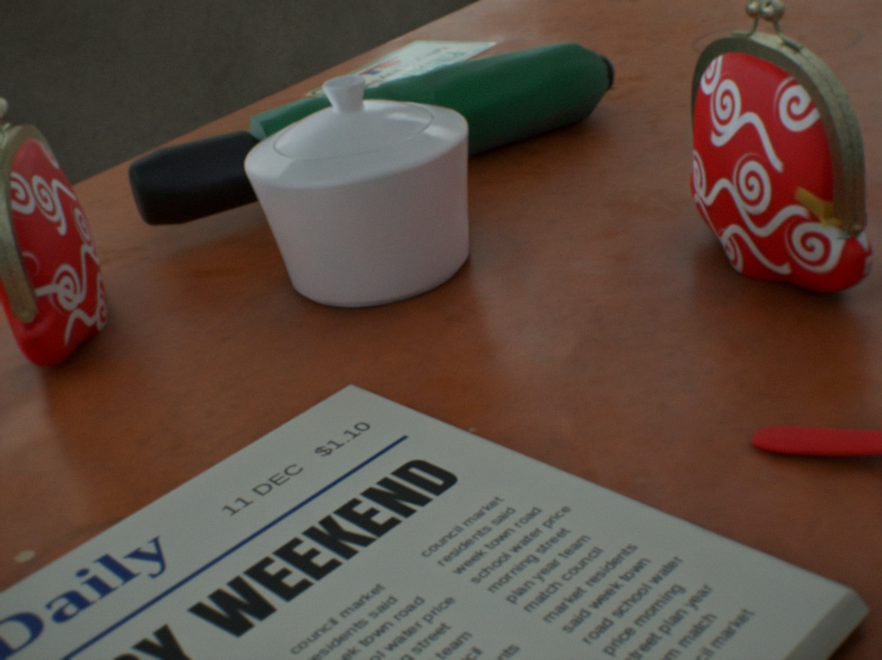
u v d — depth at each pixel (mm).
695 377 407
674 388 403
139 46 1718
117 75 1697
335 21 2021
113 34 1680
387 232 477
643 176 581
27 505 403
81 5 1633
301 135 491
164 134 1778
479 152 651
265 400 441
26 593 346
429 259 493
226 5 1831
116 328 521
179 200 580
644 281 479
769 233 441
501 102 628
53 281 475
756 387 395
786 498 340
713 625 287
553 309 470
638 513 331
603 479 363
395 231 478
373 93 616
